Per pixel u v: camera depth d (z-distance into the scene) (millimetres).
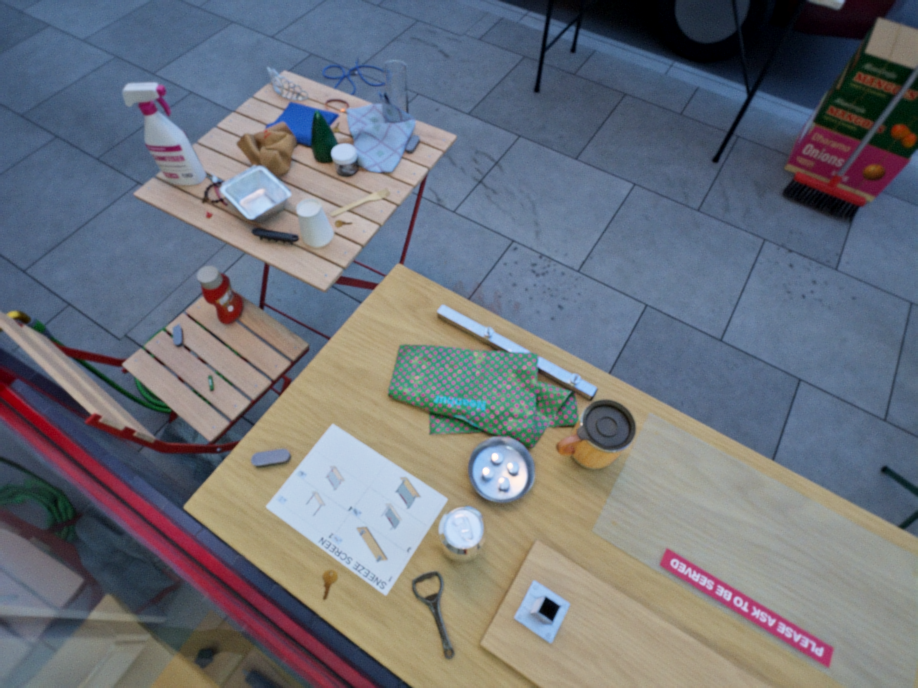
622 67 2754
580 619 728
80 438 1133
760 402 1791
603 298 2003
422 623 742
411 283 1041
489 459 861
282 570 775
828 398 1801
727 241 2154
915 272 2084
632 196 2277
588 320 1953
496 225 2184
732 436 1729
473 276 2050
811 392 1812
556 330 1929
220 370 1329
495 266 2076
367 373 940
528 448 873
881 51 1892
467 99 2603
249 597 927
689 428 893
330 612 747
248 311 1419
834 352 1894
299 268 1158
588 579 754
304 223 1131
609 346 1897
